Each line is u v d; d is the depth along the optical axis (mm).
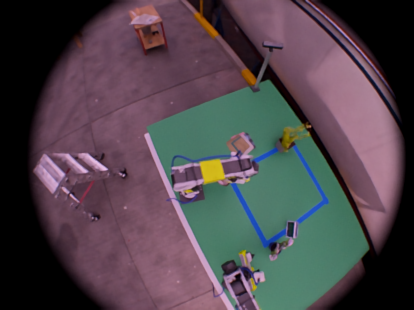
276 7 1175
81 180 1198
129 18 2755
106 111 2048
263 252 854
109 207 1692
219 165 544
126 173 1778
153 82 2234
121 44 2475
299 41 1177
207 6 3458
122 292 1424
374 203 1130
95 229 1603
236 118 1094
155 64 2346
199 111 1090
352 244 886
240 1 1606
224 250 846
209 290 1522
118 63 2325
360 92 902
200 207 907
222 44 2456
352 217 942
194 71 2341
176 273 1548
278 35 1368
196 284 1527
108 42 2490
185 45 2517
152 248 1606
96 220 1590
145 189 1788
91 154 1635
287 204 945
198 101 2179
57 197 1002
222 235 870
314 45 1063
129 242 1602
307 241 884
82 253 1501
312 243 881
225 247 852
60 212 1606
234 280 528
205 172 517
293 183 986
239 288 493
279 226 903
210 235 866
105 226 1626
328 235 900
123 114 2049
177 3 2998
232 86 2299
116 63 2324
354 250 874
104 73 2251
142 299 1425
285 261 844
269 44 795
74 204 1218
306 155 1051
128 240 1607
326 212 943
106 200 1712
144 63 2343
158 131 1027
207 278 1555
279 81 1913
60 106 2032
